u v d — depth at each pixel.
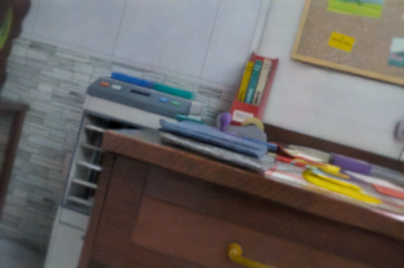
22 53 2.103
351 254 0.653
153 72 1.977
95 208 0.732
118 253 0.725
